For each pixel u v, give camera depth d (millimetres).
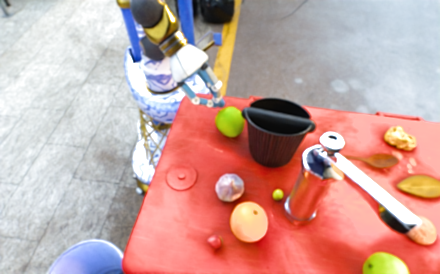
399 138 654
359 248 529
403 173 628
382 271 446
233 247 535
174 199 598
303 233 549
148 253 530
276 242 539
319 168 424
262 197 598
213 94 641
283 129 682
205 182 622
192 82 1119
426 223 526
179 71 604
